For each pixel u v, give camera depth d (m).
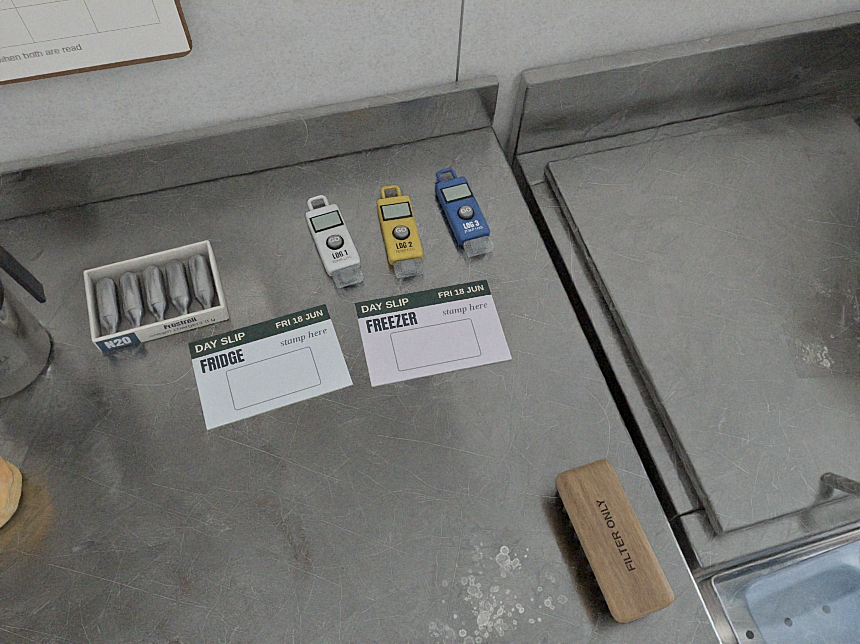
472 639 0.506
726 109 0.826
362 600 0.517
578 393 0.603
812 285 0.691
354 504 0.552
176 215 0.686
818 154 0.777
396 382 0.604
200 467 0.564
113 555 0.529
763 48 0.753
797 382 0.639
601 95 0.746
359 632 0.507
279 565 0.528
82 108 0.620
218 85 0.639
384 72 0.678
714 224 0.726
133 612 0.510
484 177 0.719
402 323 0.631
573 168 0.759
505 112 0.772
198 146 0.666
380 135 0.719
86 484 0.555
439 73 0.698
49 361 0.606
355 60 0.657
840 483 0.574
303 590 0.520
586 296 0.699
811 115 0.807
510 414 0.592
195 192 0.701
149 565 0.526
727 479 0.593
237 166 0.701
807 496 0.587
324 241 0.659
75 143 0.650
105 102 0.621
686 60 0.736
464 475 0.566
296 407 0.591
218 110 0.662
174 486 0.556
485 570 0.530
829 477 0.587
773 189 0.751
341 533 0.541
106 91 0.612
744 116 0.827
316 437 0.578
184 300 0.618
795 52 0.773
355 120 0.692
